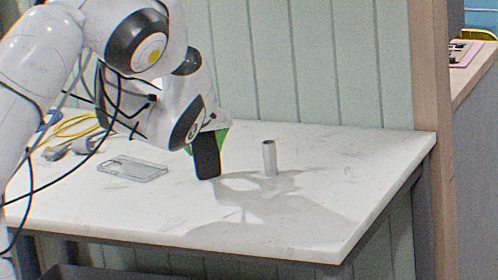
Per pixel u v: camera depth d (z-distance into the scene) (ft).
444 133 8.455
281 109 8.611
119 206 7.277
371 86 8.343
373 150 8.012
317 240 6.741
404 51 8.178
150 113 6.448
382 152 7.972
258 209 7.171
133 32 5.189
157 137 6.460
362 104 8.413
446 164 8.554
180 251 7.062
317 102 8.509
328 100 8.479
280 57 8.460
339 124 8.528
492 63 9.765
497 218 10.278
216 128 7.224
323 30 8.292
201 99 6.586
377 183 7.482
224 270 9.284
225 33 8.514
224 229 6.918
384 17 8.128
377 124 8.437
